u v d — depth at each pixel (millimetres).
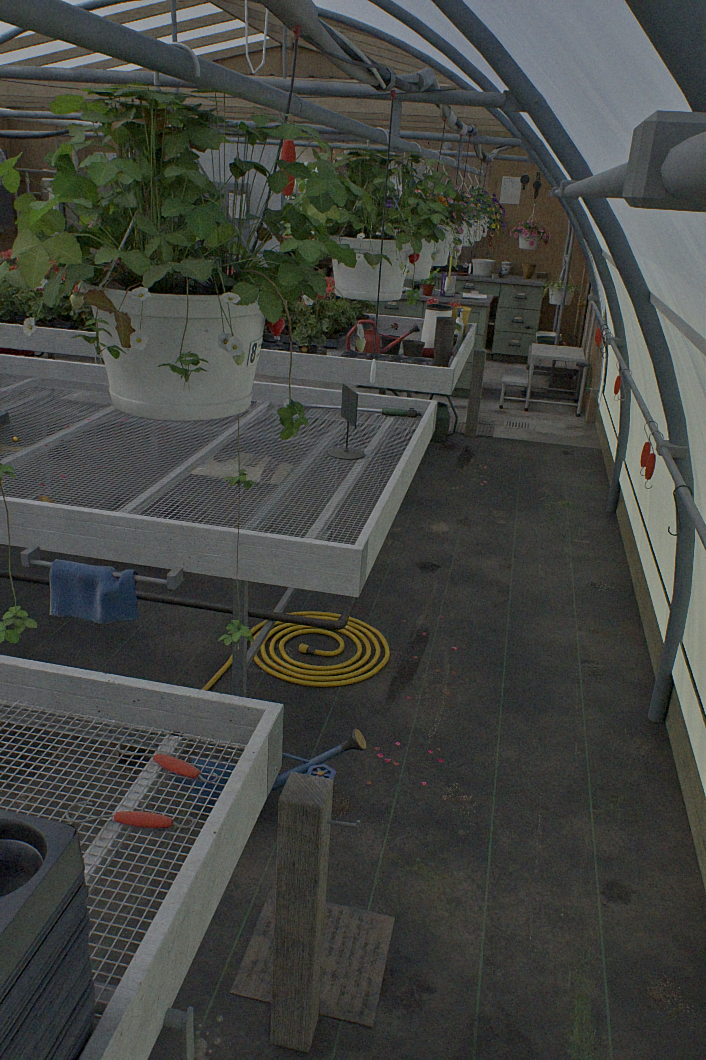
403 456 3058
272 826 2483
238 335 1128
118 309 1078
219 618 3630
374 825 2513
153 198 1056
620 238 2557
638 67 940
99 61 9075
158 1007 1089
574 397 7927
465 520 4884
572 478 5734
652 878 2382
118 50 905
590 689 3280
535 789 2708
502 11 1862
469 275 9356
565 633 3690
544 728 3022
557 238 9503
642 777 2797
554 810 2621
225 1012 1922
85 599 2412
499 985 2031
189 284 1222
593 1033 1928
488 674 3338
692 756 2668
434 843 2458
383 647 3485
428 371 4641
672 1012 1990
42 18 761
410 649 3483
